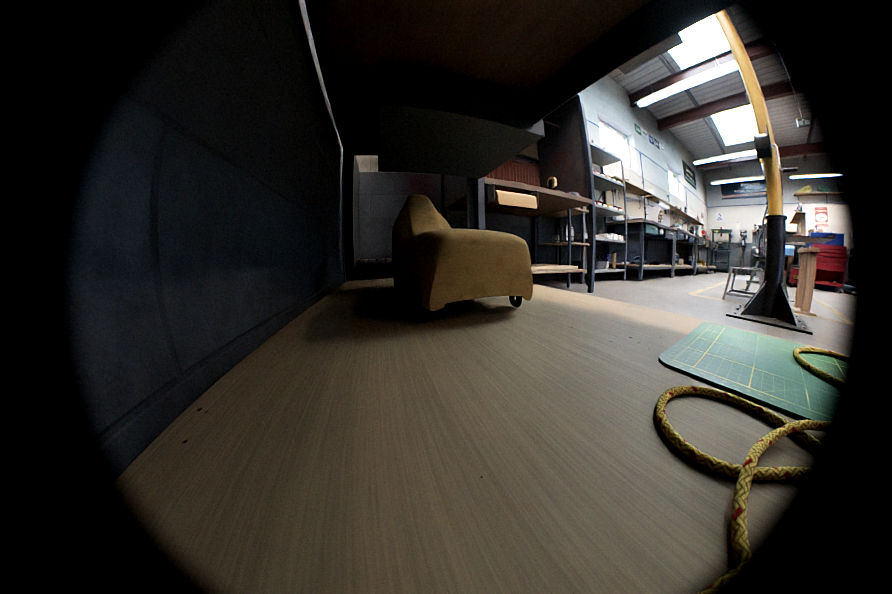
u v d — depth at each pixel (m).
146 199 0.071
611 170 2.819
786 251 1.699
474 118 0.500
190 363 0.117
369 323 0.304
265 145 0.244
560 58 0.363
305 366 0.169
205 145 0.124
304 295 0.463
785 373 0.069
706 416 0.077
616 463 0.071
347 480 0.071
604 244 2.884
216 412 0.089
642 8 0.160
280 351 0.194
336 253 0.861
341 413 0.116
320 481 0.067
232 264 0.198
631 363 0.158
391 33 0.303
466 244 0.267
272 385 0.133
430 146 0.661
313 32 0.233
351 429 0.103
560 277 2.598
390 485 0.072
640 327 0.241
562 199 1.529
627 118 2.901
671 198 3.748
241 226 0.214
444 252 0.261
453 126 0.540
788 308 0.476
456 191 1.649
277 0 0.126
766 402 0.059
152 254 0.084
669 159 3.630
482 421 0.114
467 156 0.749
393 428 0.108
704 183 4.948
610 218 2.905
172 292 0.105
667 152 3.583
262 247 0.273
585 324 0.274
